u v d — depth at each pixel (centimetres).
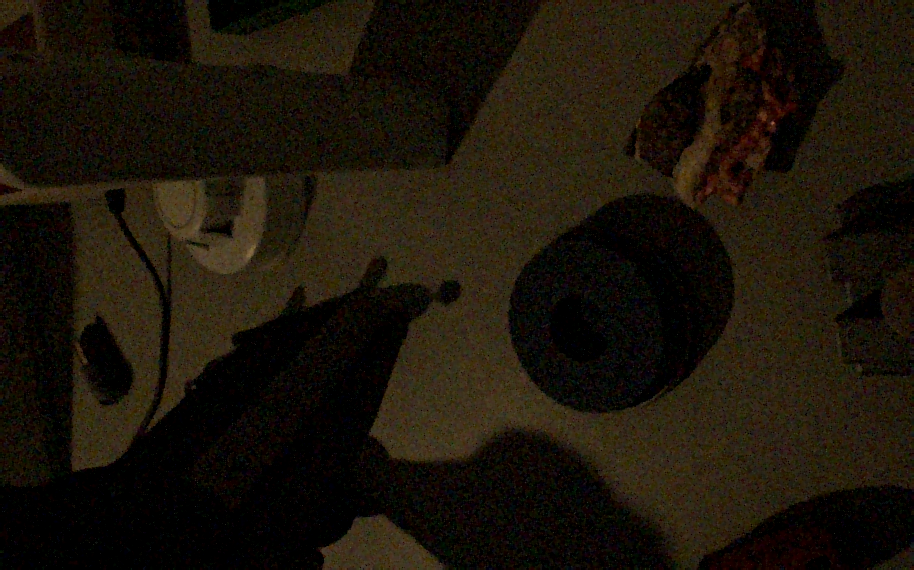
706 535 29.3
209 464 6.1
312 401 7.0
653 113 25.8
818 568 24.6
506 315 34.1
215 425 7.0
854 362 22.7
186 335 52.4
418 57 35.4
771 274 26.4
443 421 37.6
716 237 27.5
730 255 27.2
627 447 31.0
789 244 25.9
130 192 54.7
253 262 42.3
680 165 26.2
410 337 38.3
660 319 26.9
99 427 63.6
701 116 25.5
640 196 29.1
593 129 30.1
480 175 34.0
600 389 28.9
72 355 65.1
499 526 36.2
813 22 24.4
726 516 28.7
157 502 5.5
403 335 9.2
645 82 28.4
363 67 37.8
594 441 32.0
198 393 7.2
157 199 42.7
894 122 23.4
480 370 35.6
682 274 28.4
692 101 25.3
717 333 27.9
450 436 37.4
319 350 7.7
